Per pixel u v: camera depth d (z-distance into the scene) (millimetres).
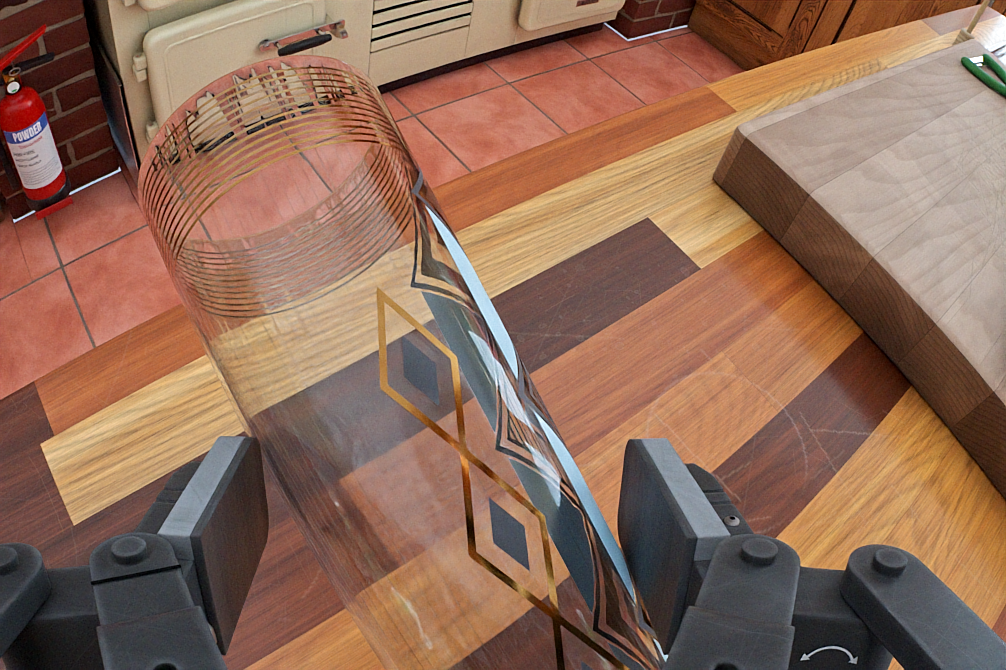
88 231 1433
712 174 424
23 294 1315
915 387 354
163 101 1288
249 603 246
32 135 1172
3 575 74
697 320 356
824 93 429
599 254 369
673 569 101
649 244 380
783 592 81
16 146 1170
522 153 404
